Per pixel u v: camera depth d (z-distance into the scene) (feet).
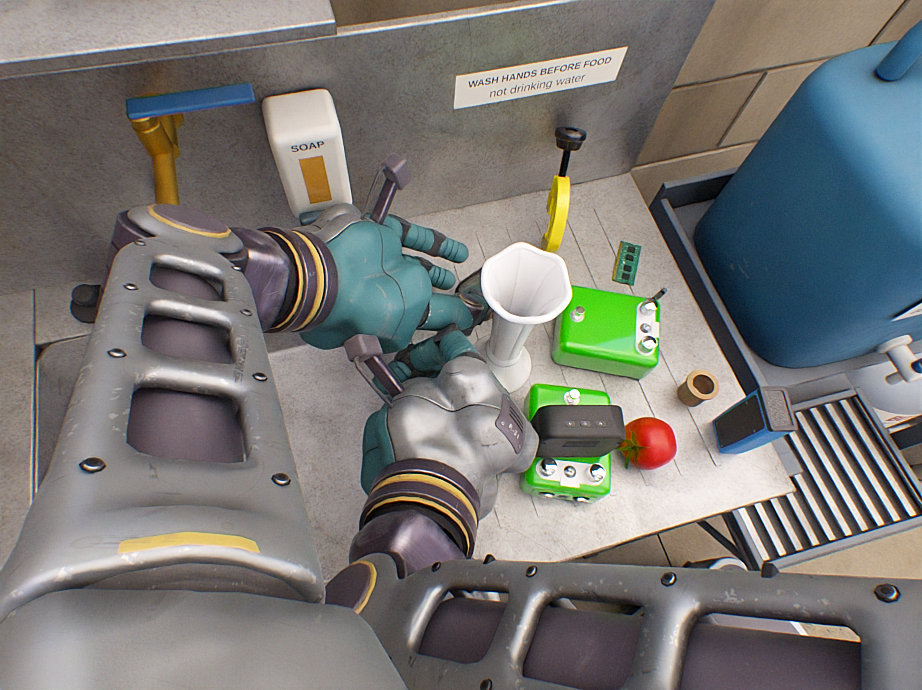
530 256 1.901
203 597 0.418
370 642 0.468
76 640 0.359
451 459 1.413
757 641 0.644
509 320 1.786
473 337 2.498
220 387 0.739
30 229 2.174
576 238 2.739
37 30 1.328
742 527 3.186
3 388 2.291
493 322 2.042
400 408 1.479
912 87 2.045
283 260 1.385
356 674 0.434
